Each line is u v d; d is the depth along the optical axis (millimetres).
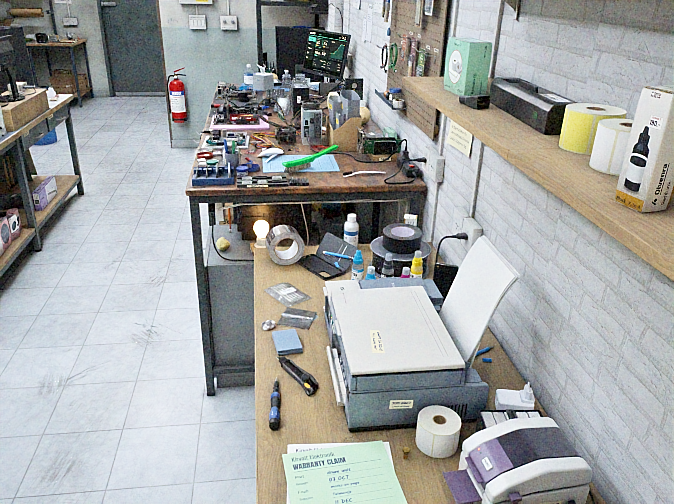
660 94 607
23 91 3711
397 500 1059
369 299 1404
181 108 5567
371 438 1204
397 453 1168
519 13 1374
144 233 3951
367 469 1124
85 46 7751
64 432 2239
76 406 2373
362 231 3583
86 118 6949
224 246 2340
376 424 1214
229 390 2487
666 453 921
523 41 1358
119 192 4666
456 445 1165
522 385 1373
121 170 5179
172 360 2669
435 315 1341
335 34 3621
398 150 2414
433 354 1203
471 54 1223
